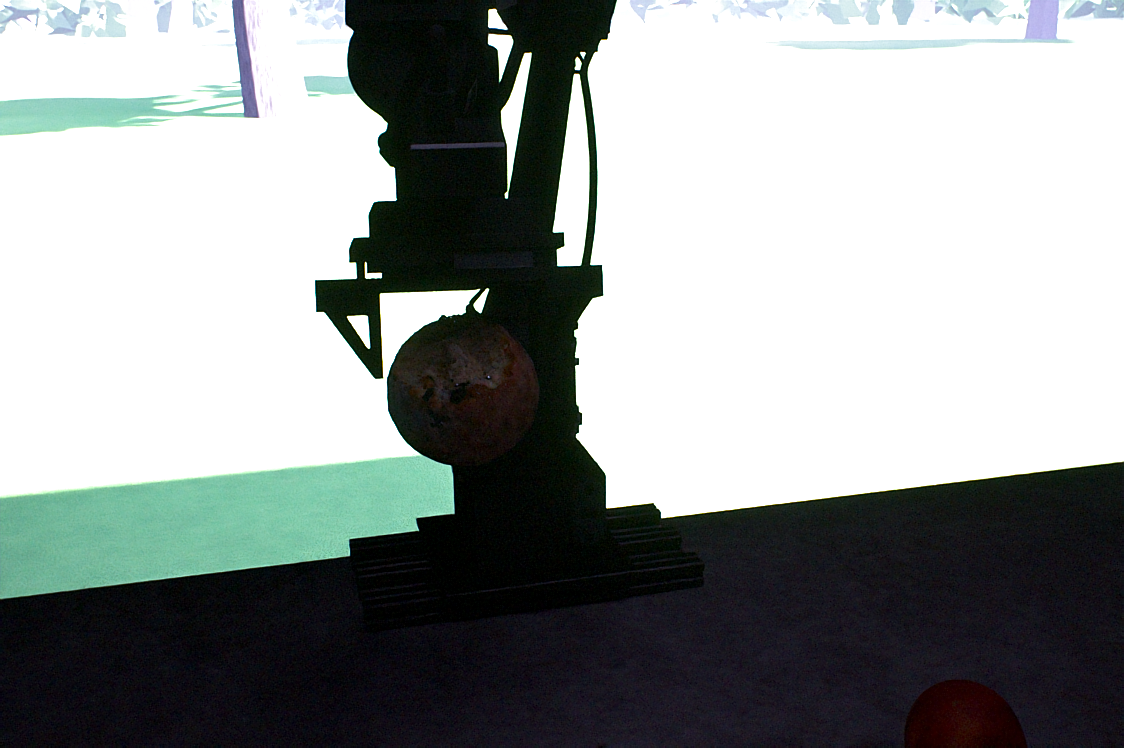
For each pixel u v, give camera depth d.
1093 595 0.899
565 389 0.842
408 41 0.576
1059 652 0.824
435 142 0.529
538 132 0.978
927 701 0.659
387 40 0.577
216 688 0.800
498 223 0.632
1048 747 0.723
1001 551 0.971
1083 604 0.887
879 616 0.875
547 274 0.633
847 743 0.730
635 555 0.957
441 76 0.529
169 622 0.886
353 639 0.858
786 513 1.048
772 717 0.758
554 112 0.990
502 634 0.861
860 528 1.017
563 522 0.896
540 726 0.753
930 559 0.960
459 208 0.628
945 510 1.048
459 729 0.751
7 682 0.812
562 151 1.000
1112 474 1.117
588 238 0.958
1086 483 1.098
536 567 0.898
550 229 0.941
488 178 0.535
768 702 0.773
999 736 0.637
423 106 0.576
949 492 1.085
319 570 0.961
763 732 0.743
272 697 0.789
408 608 0.867
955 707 0.645
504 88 0.634
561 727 0.751
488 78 0.615
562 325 0.650
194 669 0.823
